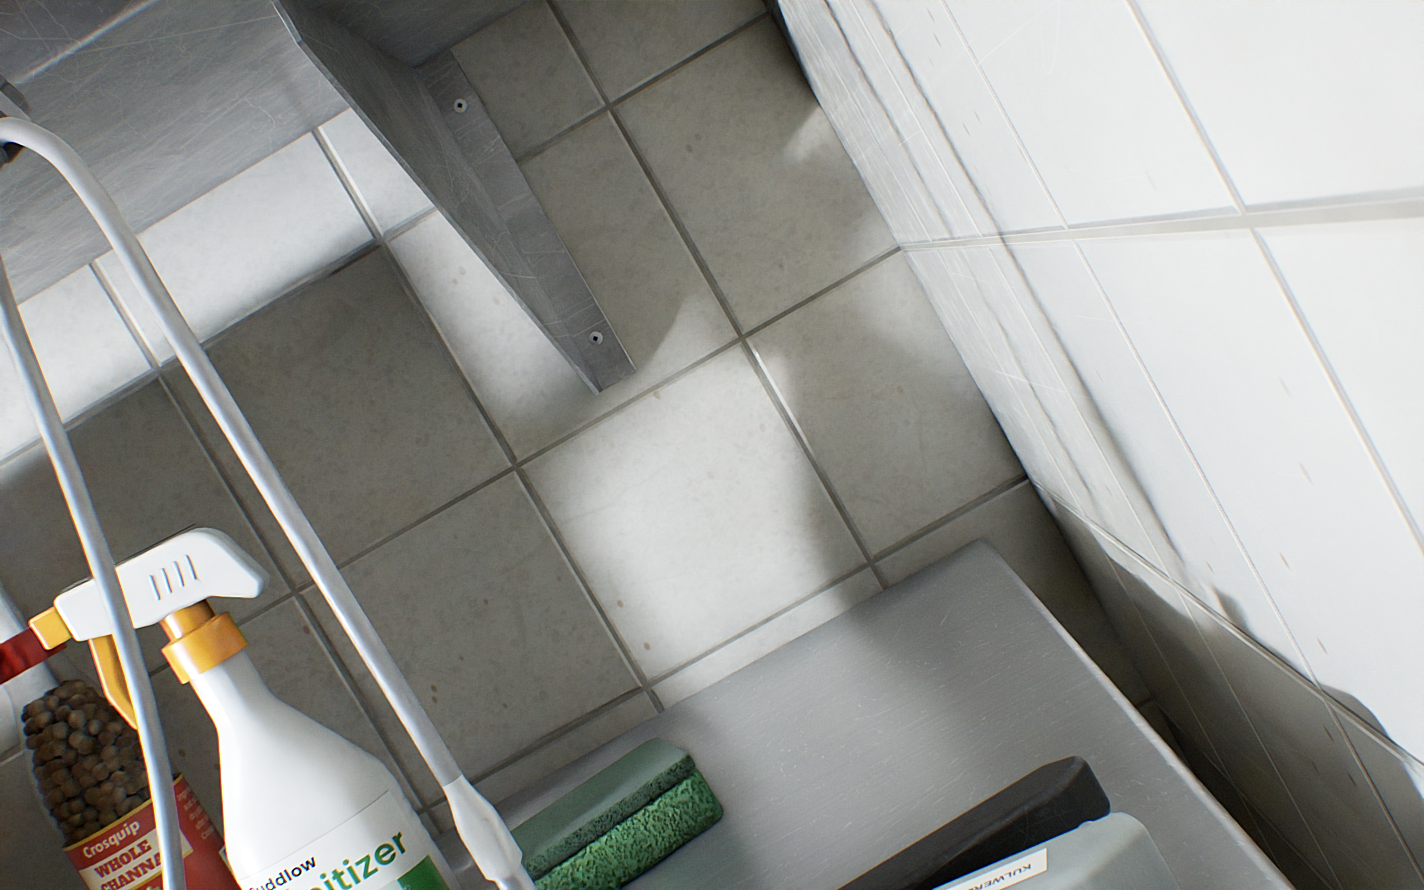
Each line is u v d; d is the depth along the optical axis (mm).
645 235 890
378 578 917
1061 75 351
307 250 896
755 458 903
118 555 919
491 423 905
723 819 664
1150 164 323
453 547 913
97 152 694
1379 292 242
